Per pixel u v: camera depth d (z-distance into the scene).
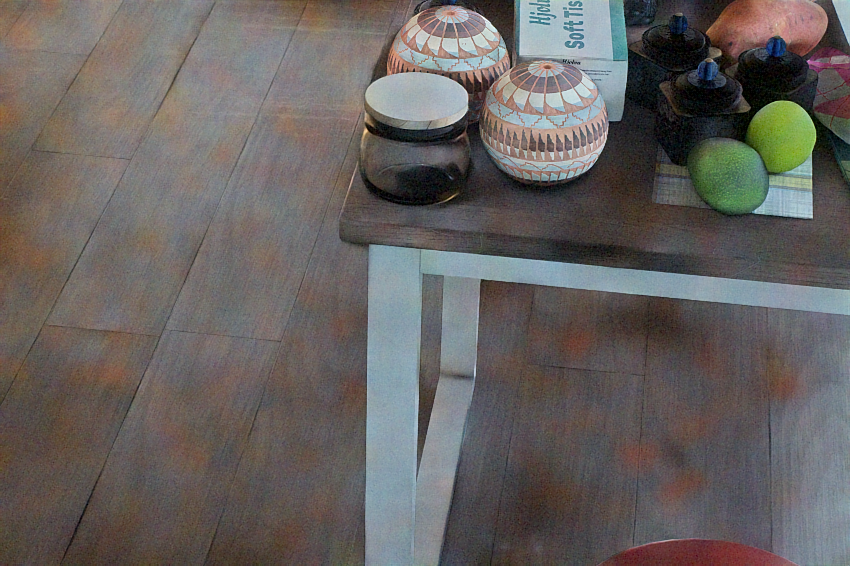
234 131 3.453
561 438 2.731
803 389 2.844
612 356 2.902
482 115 1.841
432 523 2.526
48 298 2.992
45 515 2.563
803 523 2.590
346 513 2.582
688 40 1.968
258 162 3.362
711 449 2.719
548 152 1.803
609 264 1.791
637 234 1.797
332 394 2.804
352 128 3.473
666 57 1.962
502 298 3.025
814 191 1.872
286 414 2.761
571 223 1.811
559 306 3.011
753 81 1.929
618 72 1.947
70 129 3.443
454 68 1.887
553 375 2.857
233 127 3.465
